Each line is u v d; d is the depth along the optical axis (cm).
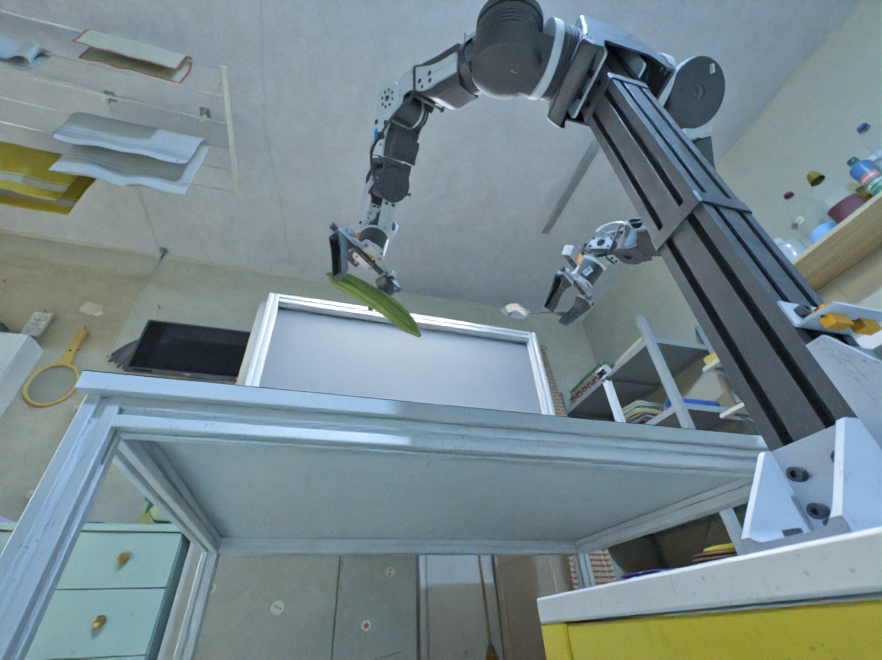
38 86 179.2
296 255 263.3
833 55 174.7
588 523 117.3
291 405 52.4
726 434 71.7
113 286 236.7
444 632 296.8
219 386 51.2
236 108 190.4
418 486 82.0
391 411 55.9
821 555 13.4
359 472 73.7
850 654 12.5
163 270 252.4
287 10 161.6
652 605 19.8
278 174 217.6
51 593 39.2
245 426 50.2
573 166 221.3
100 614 123.3
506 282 291.9
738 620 15.9
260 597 134.3
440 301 302.1
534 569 257.5
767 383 30.3
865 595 14.0
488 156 214.9
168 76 154.3
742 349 32.5
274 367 150.9
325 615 136.2
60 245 243.0
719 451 70.2
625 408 222.8
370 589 144.0
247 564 138.6
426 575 316.7
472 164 218.3
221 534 108.4
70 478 42.2
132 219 236.5
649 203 46.1
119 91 182.4
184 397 49.3
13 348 188.4
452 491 85.8
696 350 215.4
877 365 24.2
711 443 69.6
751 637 15.4
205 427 48.8
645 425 67.6
